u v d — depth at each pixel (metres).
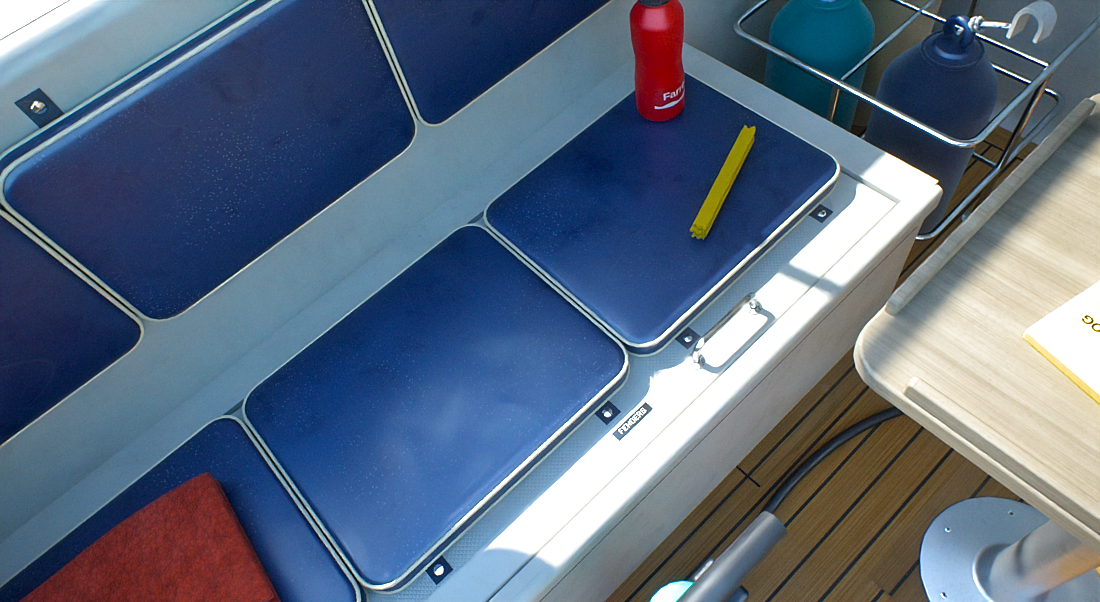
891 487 1.250
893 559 1.196
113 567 0.829
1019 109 1.593
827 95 1.339
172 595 0.803
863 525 1.225
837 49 1.264
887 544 1.204
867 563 1.194
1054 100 1.520
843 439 1.288
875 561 1.194
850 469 1.276
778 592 1.191
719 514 1.274
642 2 0.968
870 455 1.284
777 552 1.223
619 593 1.230
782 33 1.302
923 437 1.286
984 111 1.165
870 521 1.227
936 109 1.161
